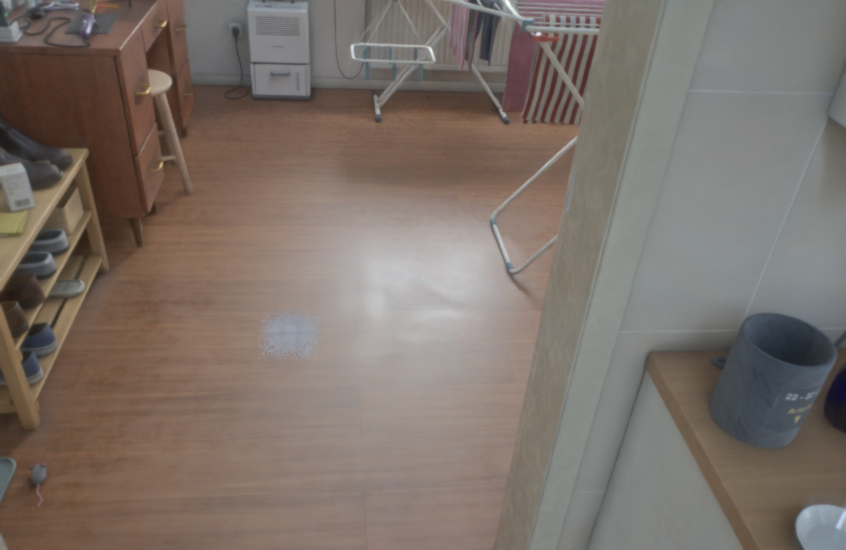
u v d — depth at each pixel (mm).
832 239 915
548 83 2282
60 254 2130
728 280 936
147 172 2543
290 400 2051
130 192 2494
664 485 959
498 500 1809
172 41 2963
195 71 4035
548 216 3060
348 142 3553
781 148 828
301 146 3478
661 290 934
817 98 796
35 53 2189
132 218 2572
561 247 1024
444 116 3922
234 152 3373
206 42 3949
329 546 1668
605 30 873
